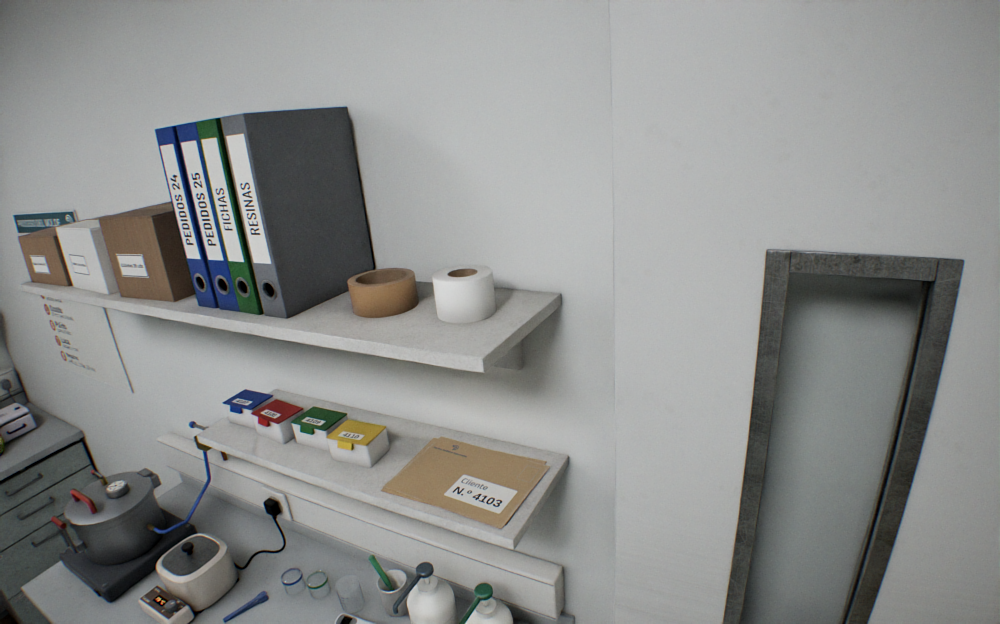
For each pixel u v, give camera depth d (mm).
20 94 1404
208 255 842
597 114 713
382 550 1218
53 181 1456
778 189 532
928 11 423
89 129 1273
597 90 702
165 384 1526
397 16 790
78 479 2039
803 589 823
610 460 903
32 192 1552
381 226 946
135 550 1293
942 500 565
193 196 809
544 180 780
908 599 622
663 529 740
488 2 722
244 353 1274
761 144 524
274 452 1005
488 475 894
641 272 623
